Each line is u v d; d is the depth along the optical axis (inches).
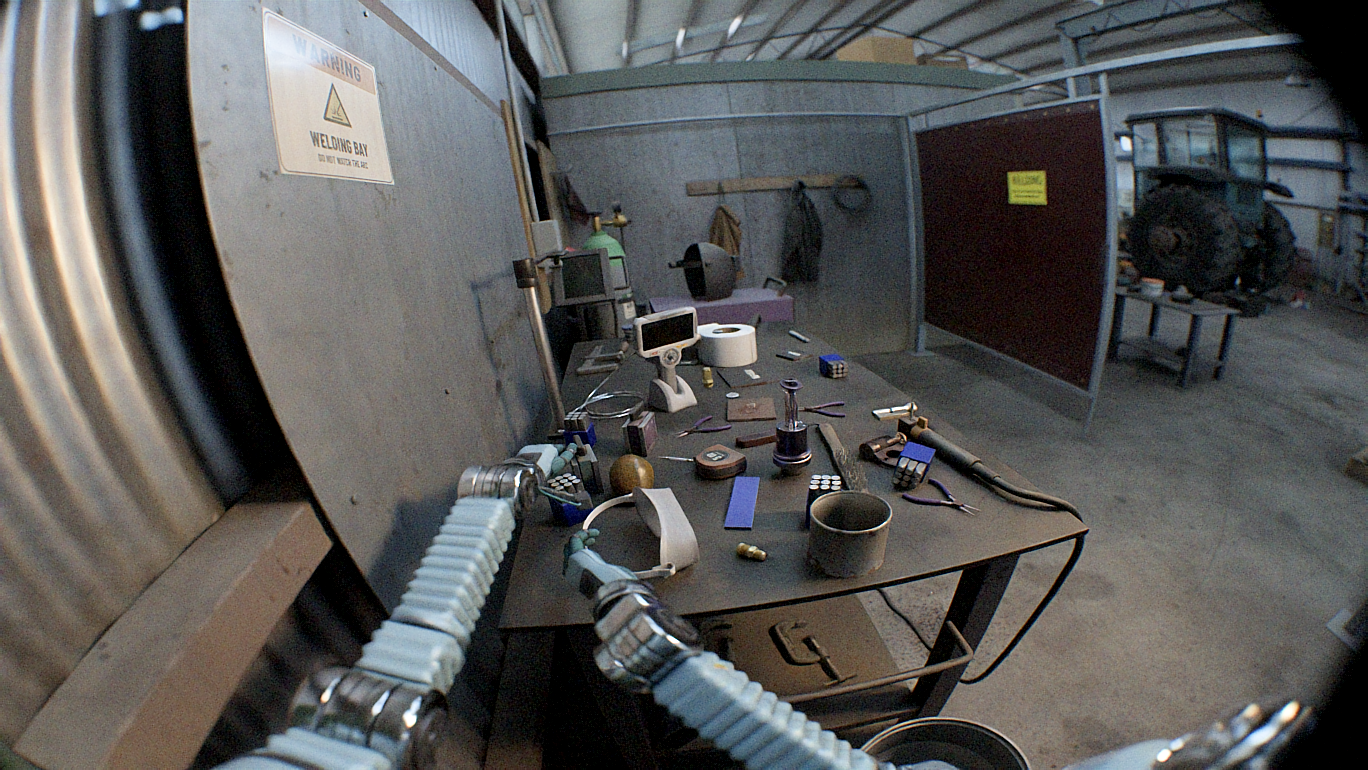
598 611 17.58
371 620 25.67
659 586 25.01
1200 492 59.64
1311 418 66.22
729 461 34.34
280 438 21.56
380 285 25.00
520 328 58.44
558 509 31.23
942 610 54.07
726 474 34.42
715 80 117.86
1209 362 94.41
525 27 128.67
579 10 235.39
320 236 19.43
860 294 145.17
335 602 22.72
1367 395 64.14
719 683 13.74
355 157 22.54
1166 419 84.71
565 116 121.70
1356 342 97.17
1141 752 5.12
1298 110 150.95
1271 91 166.51
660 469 37.12
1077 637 43.54
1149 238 192.59
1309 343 106.72
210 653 10.32
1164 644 37.25
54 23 7.13
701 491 33.54
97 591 9.98
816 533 23.91
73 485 10.57
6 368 8.59
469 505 20.29
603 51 323.91
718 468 34.18
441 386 31.89
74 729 5.94
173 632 10.00
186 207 16.16
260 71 14.15
